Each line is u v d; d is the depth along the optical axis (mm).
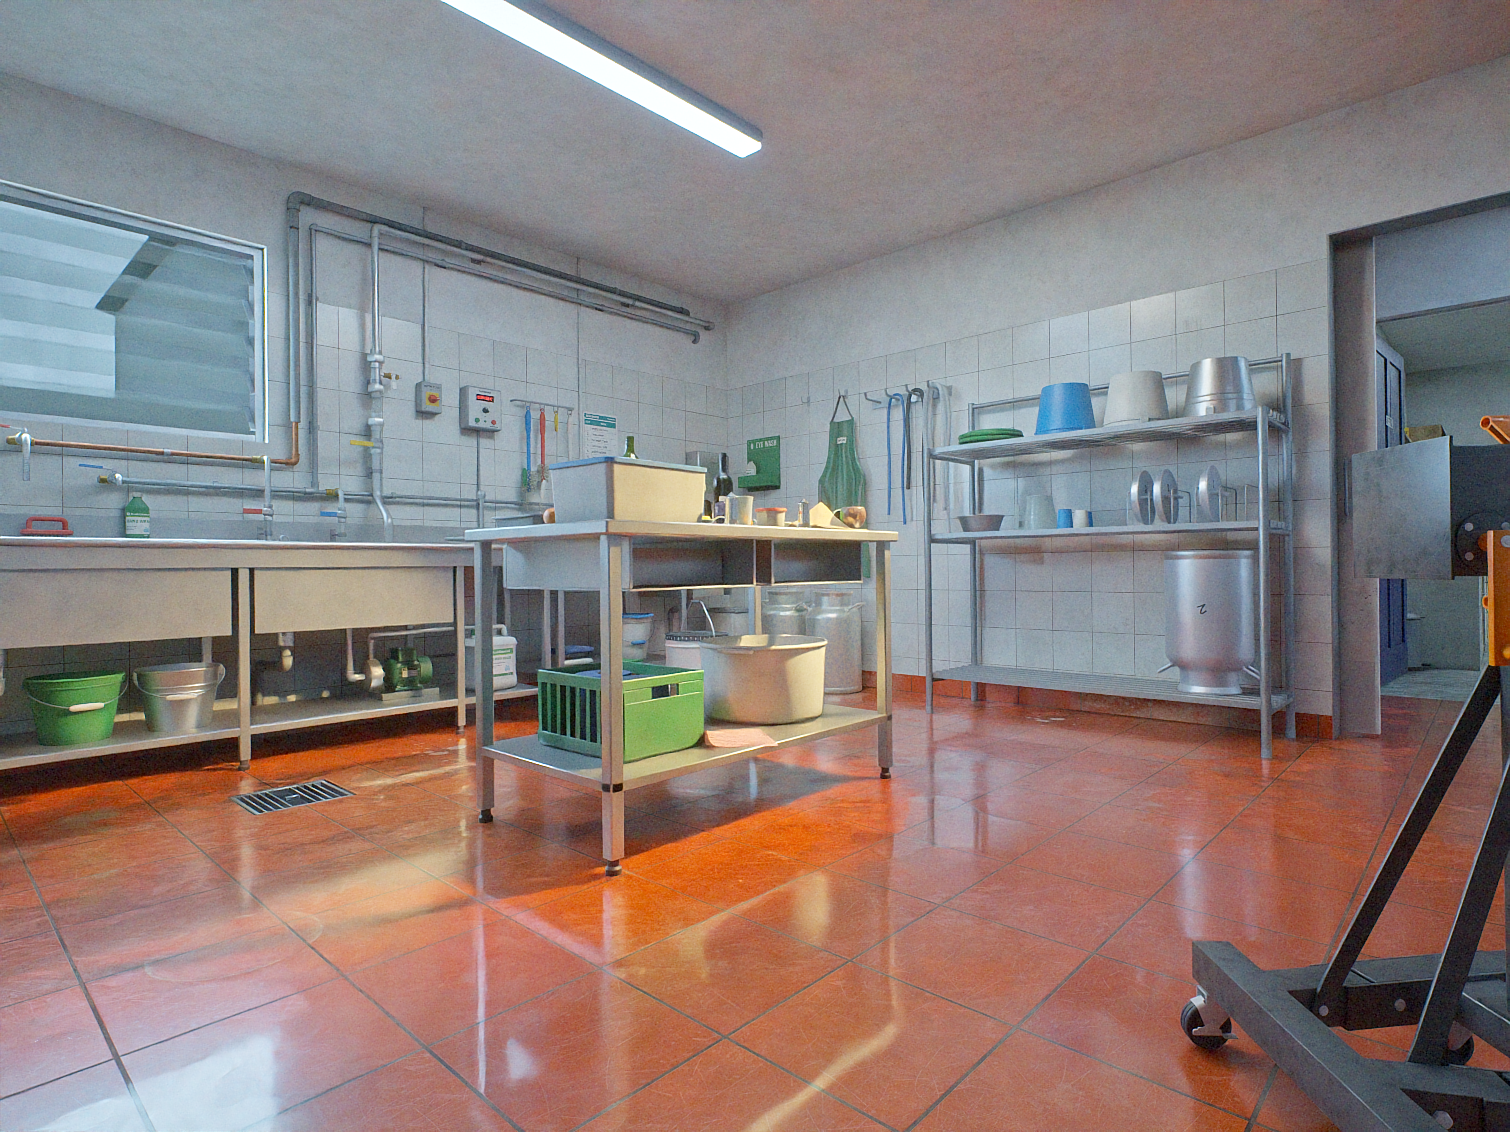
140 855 2123
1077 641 4057
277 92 3125
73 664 3110
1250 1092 1129
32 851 2162
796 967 1494
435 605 3577
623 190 3966
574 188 3940
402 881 1927
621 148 3569
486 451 4380
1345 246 3441
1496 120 2993
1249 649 3262
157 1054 1245
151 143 3306
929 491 4038
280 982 1459
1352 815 2350
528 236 4504
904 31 2806
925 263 4640
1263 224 3501
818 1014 1337
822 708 2770
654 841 2190
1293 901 1761
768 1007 1360
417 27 2759
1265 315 3497
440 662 4179
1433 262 4232
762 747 2331
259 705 3518
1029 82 3111
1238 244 3566
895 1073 1180
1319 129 3363
